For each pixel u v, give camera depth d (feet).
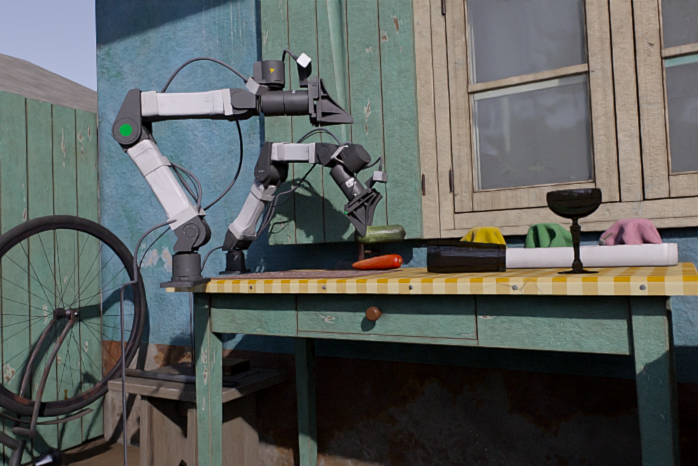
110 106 8.444
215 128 7.355
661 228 4.758
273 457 6.802
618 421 4.901
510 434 5.375
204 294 4.908
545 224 4.717
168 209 4.101
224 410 6.185
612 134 4.878
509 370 5.387
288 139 6.274
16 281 7.418
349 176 5.158
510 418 5.377
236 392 5.772
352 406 6.256
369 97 5.839
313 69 6.145
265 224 6.077
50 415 6.310
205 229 4.093
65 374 7.925
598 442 4.980
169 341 7.730
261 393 6.908
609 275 3.333
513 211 5.300
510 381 5.381
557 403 5.160
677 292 2.985
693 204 4.568
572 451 5.090
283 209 6.287
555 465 5.163
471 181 5.524
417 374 5.869
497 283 3.473
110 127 8.439
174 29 7.770
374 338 4.092
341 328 4.235
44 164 7.825
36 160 7.730
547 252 4.478
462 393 5.621
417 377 5.869
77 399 6.597
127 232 8.209
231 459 6.237
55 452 6.296
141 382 6.208
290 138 6.262
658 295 3.152
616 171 4.858
